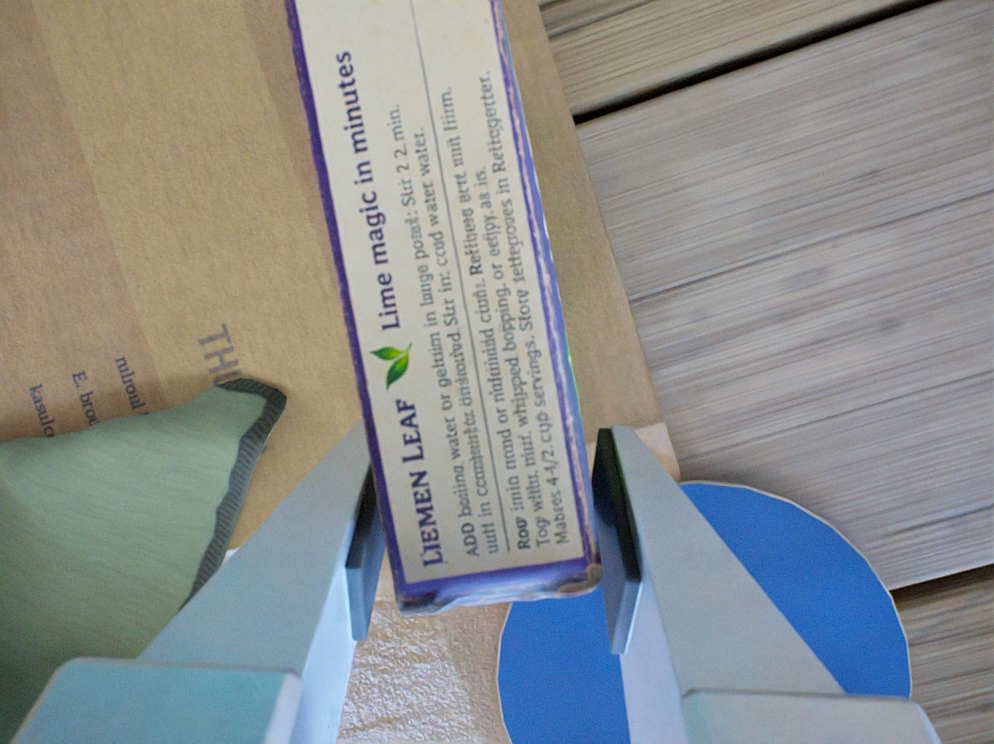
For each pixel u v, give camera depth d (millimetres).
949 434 156
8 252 167
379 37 84
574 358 158
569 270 156
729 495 155
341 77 85
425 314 87
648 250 159
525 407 87
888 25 151
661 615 77
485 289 86
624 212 159
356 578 86
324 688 78
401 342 87
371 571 94
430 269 86
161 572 168
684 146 156
